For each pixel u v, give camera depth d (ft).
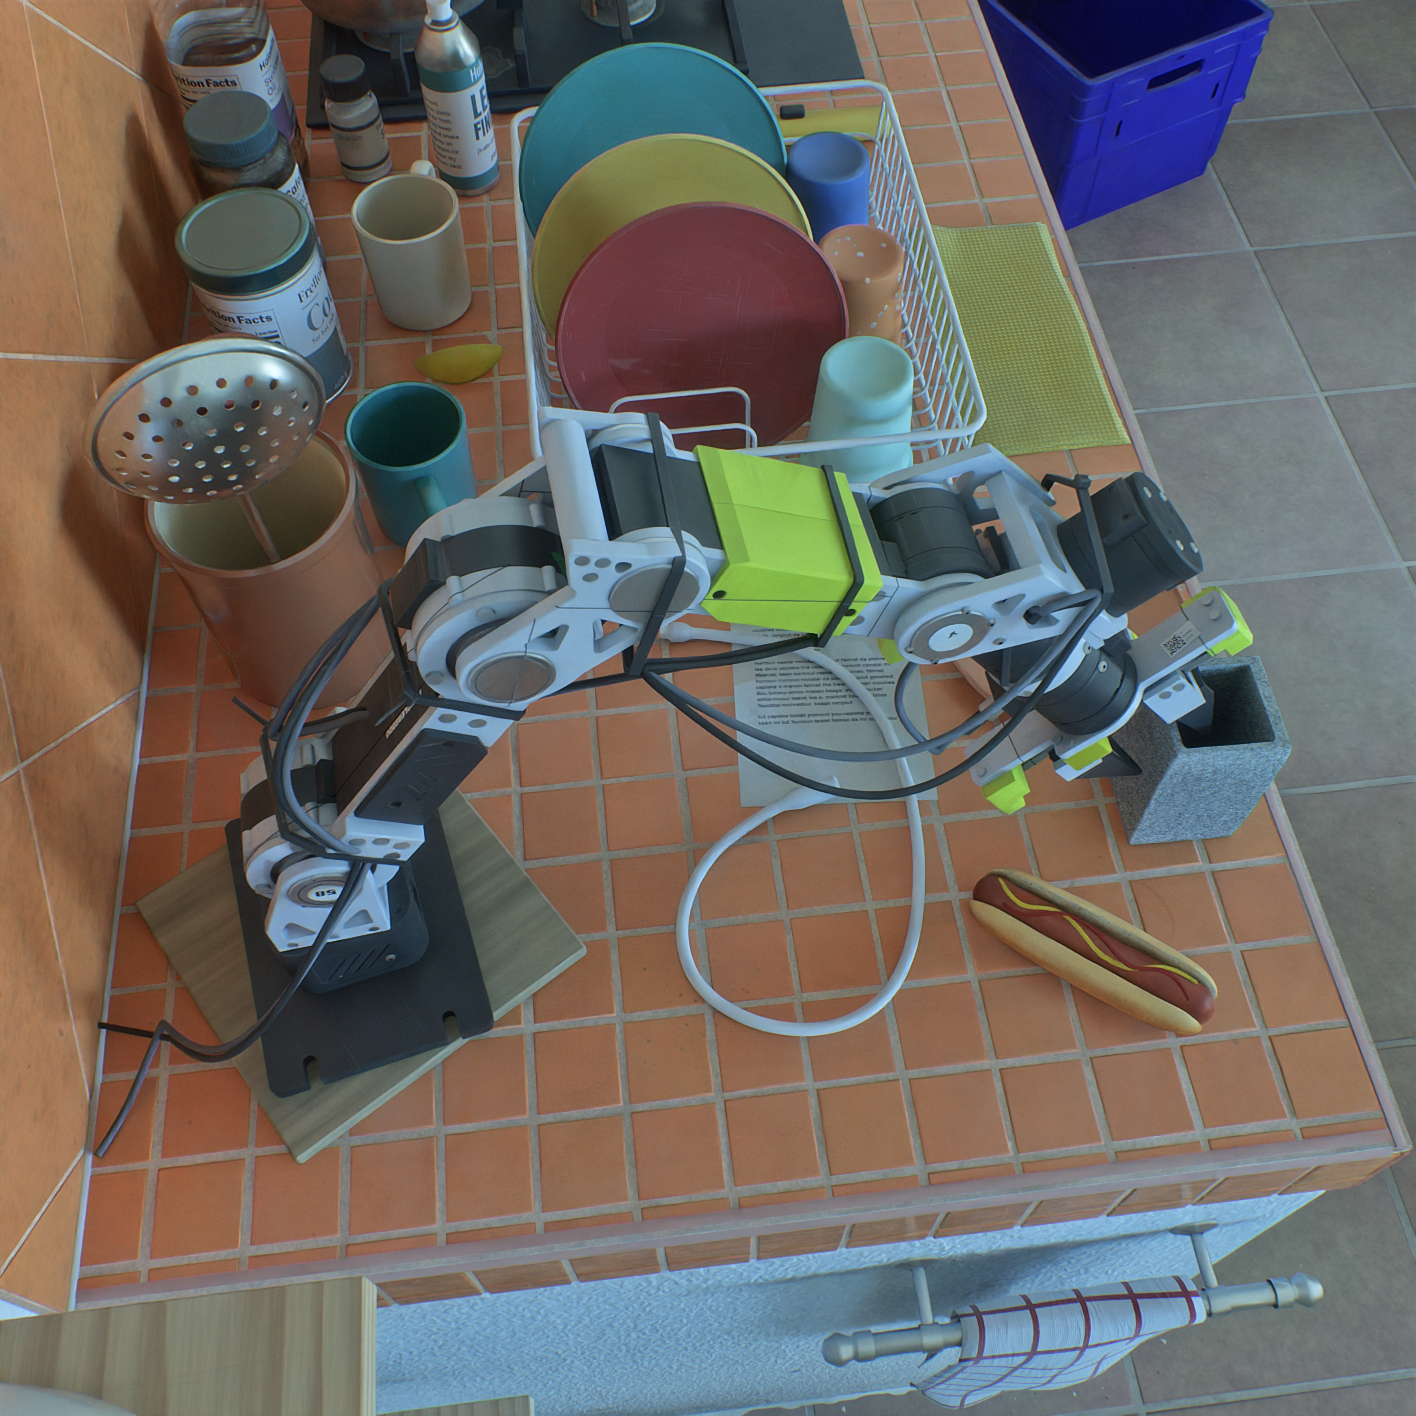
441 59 3.634
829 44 4.309
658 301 3.072
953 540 2.067
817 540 1.965
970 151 4.069
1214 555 7.092
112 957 2.770
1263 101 9.053
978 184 3.990
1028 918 2.689
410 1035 2.613
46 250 2.826
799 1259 2.751
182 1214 2.511
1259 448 7.470
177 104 3.878
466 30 3.648
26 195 2.754
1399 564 7.047
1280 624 6.859
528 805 2.942
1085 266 8.247
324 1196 2.524
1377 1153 2.552
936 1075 2.626
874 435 3.061
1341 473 7.368
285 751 2.038
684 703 1.974
